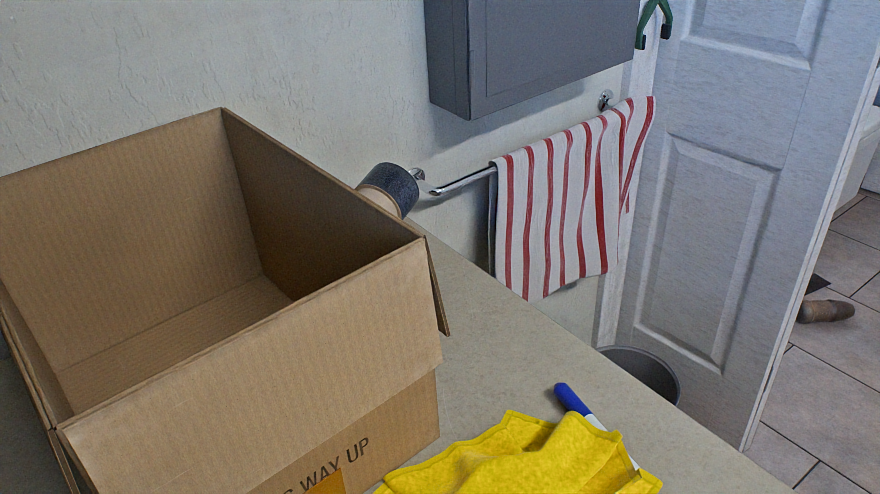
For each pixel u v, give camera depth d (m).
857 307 2.056
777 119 1.176
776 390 1.801
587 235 1.294
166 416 0.385
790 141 1.175
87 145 0.726
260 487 0.475
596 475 0.564
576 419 0.588
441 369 0.685
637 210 1.513
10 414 0.664
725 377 1.523
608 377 0.664
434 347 0.521
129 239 0.694
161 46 0.727
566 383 0.660
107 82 0.710
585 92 1.220
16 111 0.669
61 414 0.408
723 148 1.281
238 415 0.418
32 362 0.405
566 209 1.225
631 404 0.634
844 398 1.767
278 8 0.790
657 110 1.359
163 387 0.378
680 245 1.463
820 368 1.858
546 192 1.152
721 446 0.589
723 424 1.590
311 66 0.851
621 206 1.384
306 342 0.435
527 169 1.098
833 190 1.189
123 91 0.724
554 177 1.149
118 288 0.709
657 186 1.442
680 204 1.417
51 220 0.634
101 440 0.364
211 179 0.727
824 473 1.584
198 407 0.397
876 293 2.105
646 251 1.546
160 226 0.711
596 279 1.554
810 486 1.557
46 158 0.706
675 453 0.586
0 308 0.436
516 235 1.164
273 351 0.420
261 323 0.412
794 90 1.132
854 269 2.210
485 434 0.604
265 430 0.437
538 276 1.257
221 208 0.751
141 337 0.743
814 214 1.198
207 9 0.740
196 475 0.412
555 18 0.940
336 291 0.438
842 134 1.103
